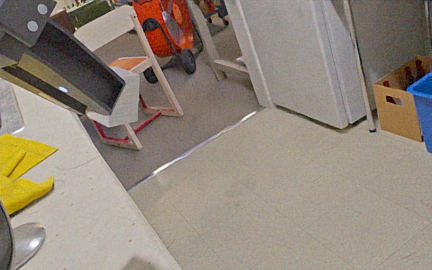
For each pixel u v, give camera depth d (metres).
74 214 0.424
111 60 4.860
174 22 3.513
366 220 1.518
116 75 0.280
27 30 0.202
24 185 0.493
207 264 1.607
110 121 0.308
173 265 0.314
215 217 1.826
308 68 1.956
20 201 0.464
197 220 1.852
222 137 2.407
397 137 1.858
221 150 2.288
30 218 0.448
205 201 1.949
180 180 2.176
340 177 1.764
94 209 0.419
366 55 1.919
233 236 1.687
